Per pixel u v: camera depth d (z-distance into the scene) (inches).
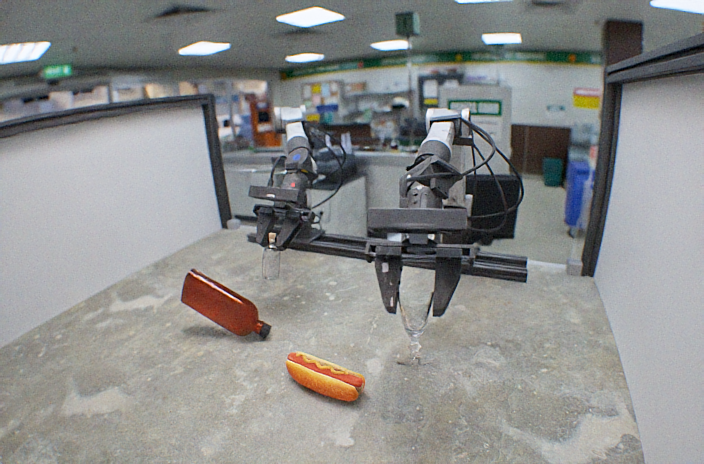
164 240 44.20
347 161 118.02
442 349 25.26
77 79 130.06
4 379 19.82
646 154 20.53
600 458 14.55
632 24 104.37
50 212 28.93
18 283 25.86
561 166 198.96
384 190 127.41
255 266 40.67
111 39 103.24
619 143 27.01
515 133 222.21
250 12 110.07
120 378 22.20
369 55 247.45
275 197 27.40
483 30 157.83
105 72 142.92
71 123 29.72
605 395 18.64
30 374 21.06
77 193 31.74
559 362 22.32
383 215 16.70
